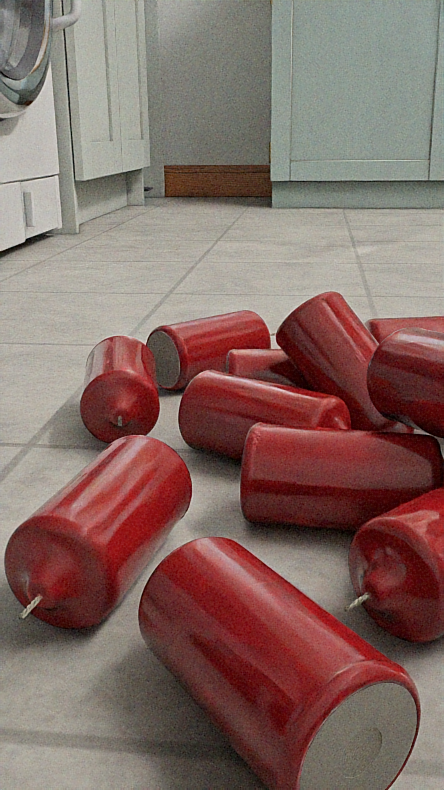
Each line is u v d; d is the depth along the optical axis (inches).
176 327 23.53
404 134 75.57
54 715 10.75
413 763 9.88
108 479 13.27
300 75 74.94
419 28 72.48
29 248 54.20
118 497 12.91
